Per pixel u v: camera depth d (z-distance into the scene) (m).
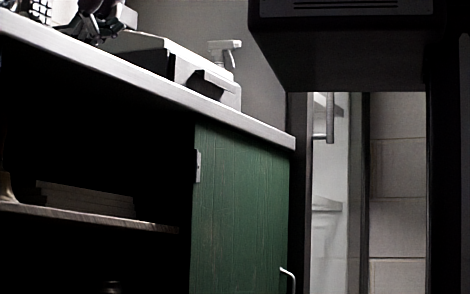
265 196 2.037
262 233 2.012
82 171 1.822
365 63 1.458
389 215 2.740
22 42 1.216
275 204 2.092
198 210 1.719
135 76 1.497
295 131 2.236
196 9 2.432
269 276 2.042
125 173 1.772
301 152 2.219
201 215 1.730
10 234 1.887
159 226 1.620
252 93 2.309
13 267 1.869
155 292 1.697
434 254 1.292
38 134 1.894
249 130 1.941
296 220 2.196
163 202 1.720
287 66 1.498
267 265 2.033
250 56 2.330
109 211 1.583
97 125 1.823
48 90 1.542
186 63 1.796
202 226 1.732
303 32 1.287
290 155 2.245
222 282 1.806
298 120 2.237
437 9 1.239
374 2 1.257
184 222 1.695
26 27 1.219
